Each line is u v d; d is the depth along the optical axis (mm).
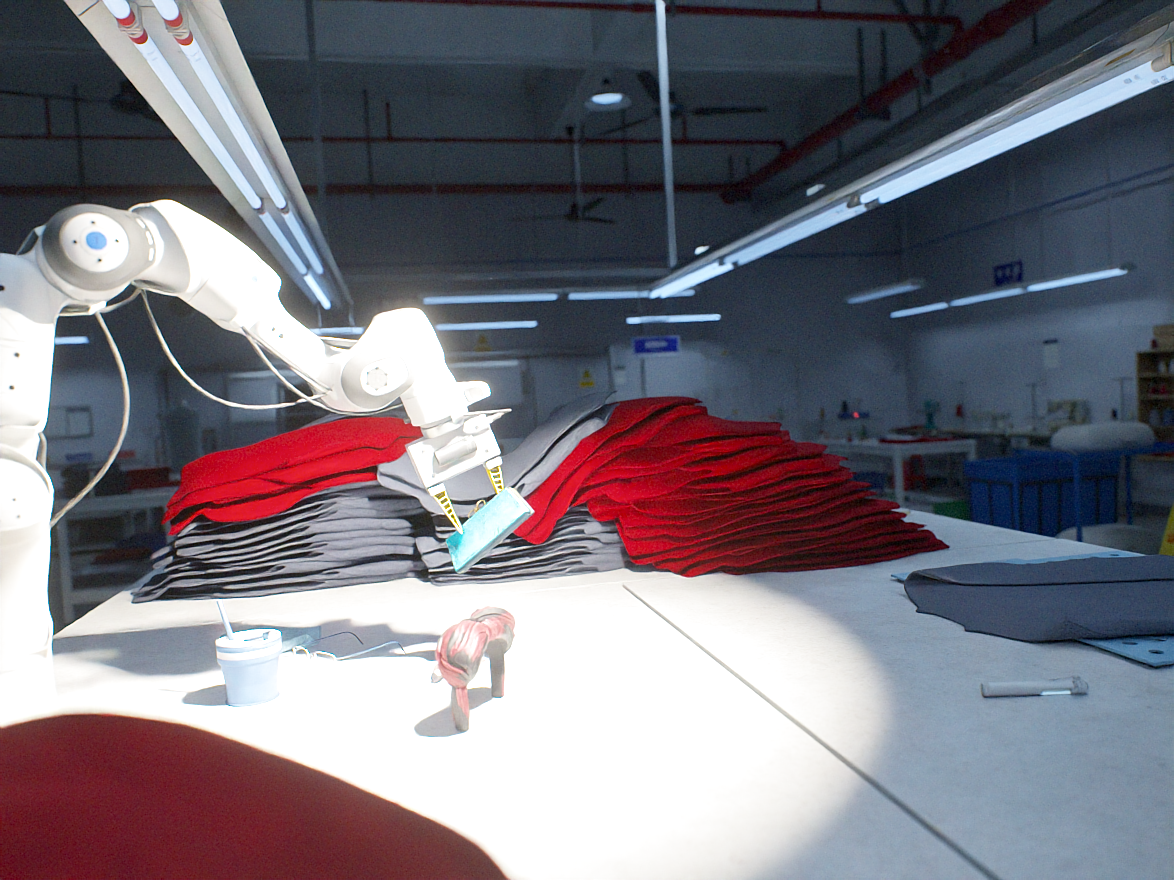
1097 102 1977
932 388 11277
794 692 1266
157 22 1385
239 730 1235
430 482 1389
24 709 1031
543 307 10807
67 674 1564
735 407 11367
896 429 11074
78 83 9008
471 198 10583
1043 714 1133
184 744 455
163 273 1146
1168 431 7830
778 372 11475
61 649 1743
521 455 2226
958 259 10596
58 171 9106
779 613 1716
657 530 2172
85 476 6017
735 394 11362
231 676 1334
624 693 1301
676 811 924
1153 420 7808
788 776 993
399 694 1353
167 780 430
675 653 1489
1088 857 793
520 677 1404
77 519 9796
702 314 10580
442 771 1058
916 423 11677
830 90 9999
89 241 1026
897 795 933
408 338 1324
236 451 2288
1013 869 780
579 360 10921
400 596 2064
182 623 1911
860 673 1333
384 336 1312
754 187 10177
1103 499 6290
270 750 467
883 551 2175
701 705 1234
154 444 9937
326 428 2263
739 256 3899
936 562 2116
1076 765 980
